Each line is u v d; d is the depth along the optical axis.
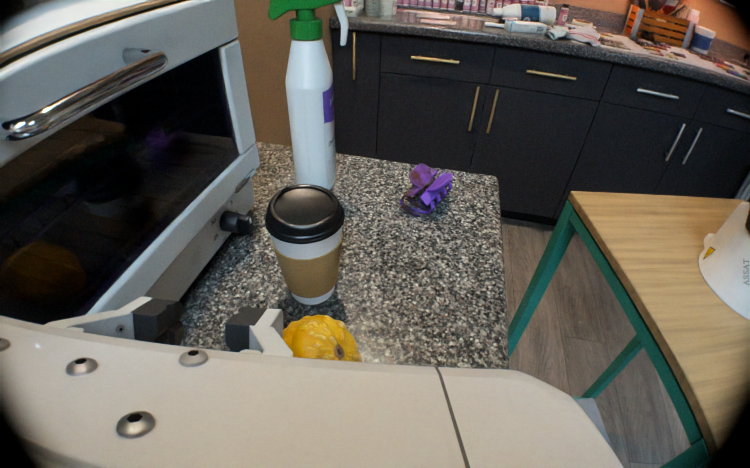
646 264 0.445
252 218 0.448
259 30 0.947
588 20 1.689
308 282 0.317
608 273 0.469
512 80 1.435
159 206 0.339
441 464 0.051
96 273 0.271
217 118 0.380
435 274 0.385
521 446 0.055
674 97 1.276
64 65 0.174
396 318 0.341
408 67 1.502
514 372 0.078
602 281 1.593
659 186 1.539
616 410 1.134
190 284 0.344
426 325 0.336
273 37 1.029
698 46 1.478
